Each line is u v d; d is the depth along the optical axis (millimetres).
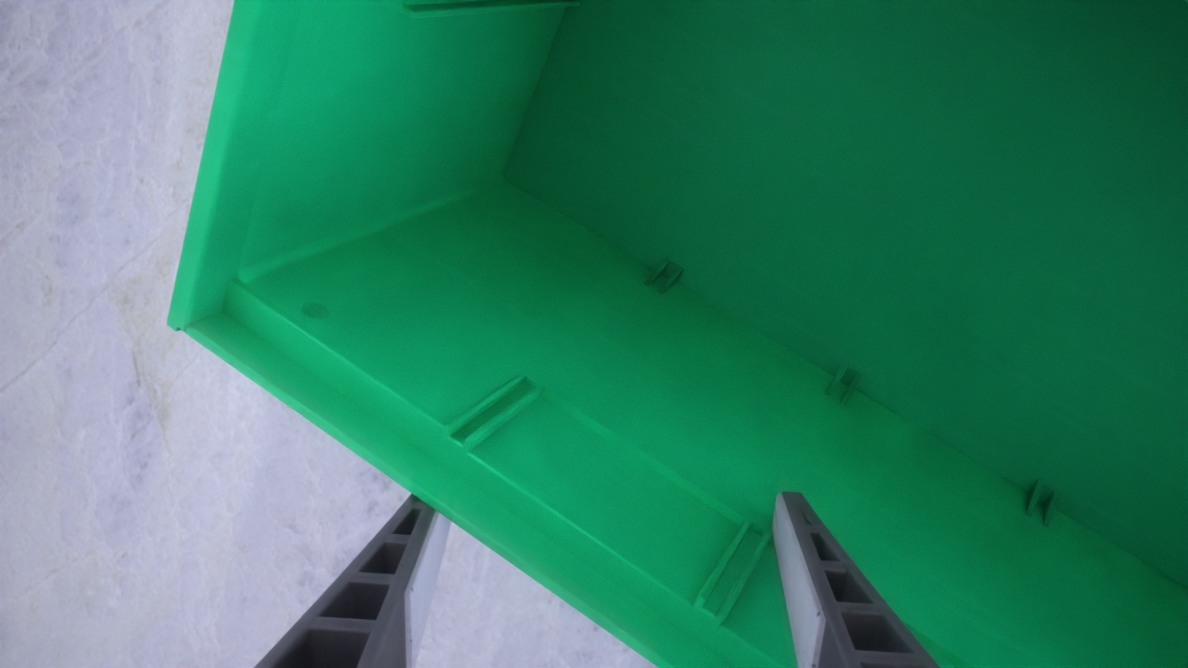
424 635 384
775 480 218
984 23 228
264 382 194
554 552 185
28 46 402
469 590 383
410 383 197
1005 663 195
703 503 205
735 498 207
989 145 235
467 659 382
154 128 397
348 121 209
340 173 217
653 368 238
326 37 187
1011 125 232
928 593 205
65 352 398
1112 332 237
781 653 177
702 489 205
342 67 197
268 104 183
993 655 196
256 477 391
